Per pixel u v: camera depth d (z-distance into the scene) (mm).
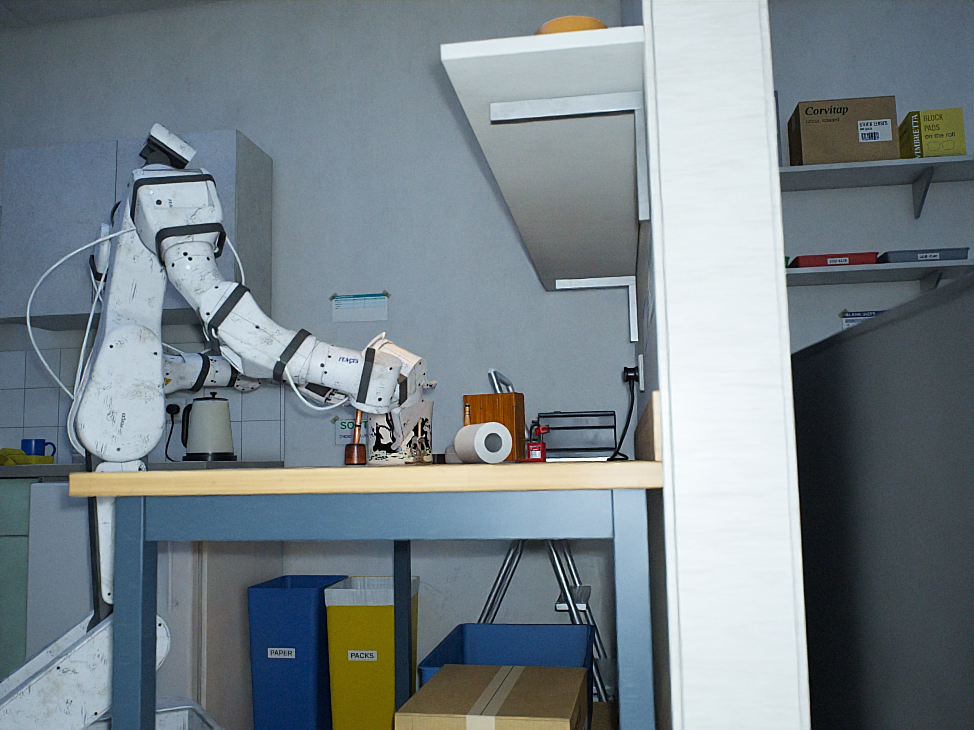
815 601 1027
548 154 1397
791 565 915
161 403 1645
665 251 970
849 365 886
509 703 1499
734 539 926
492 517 1035
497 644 2335
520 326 3021
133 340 1629
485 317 3044
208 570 2511
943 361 669
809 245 2894
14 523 2615
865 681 861
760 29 980
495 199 3083
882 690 815
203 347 3192
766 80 980
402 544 2440
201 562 2518
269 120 3255
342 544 3040
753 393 939
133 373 1623
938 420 681
